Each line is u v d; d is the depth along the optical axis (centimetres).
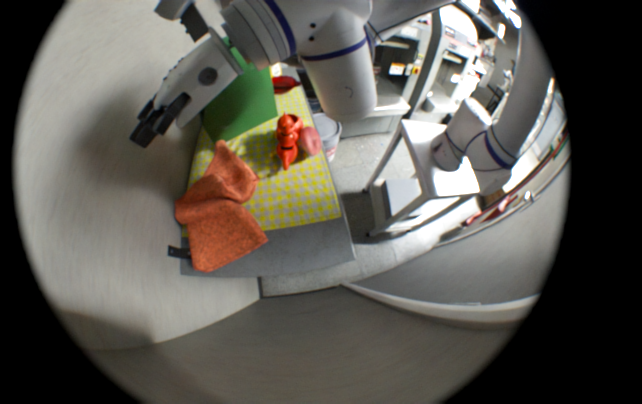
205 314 36.5
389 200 98.5
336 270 106.2
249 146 54.9
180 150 48.7
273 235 39.2
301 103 64.8
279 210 42.5
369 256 108.4
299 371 13.2
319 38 15.7
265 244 38.2
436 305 18.1
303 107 63.3
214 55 13.4
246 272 34.6
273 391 8.1
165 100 13.7
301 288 101.4
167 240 34.2
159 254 29.6
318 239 37.8
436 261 56.9
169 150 42.6
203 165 52.5
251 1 11.1
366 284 76.3
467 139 38.0
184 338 21.4
